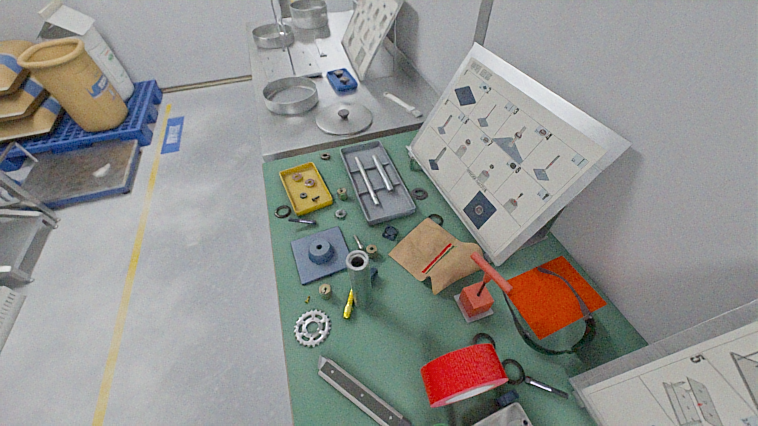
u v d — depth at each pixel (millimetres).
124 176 1932
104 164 2005
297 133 1035
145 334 1388
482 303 569
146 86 2589
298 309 612
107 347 1351
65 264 1626
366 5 1353
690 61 417
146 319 1433
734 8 365
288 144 995
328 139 1013
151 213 1859
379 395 514
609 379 480
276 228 746
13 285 1546
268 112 1120
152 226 1794
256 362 1312
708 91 407
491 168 703
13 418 1180
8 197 1945
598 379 492
